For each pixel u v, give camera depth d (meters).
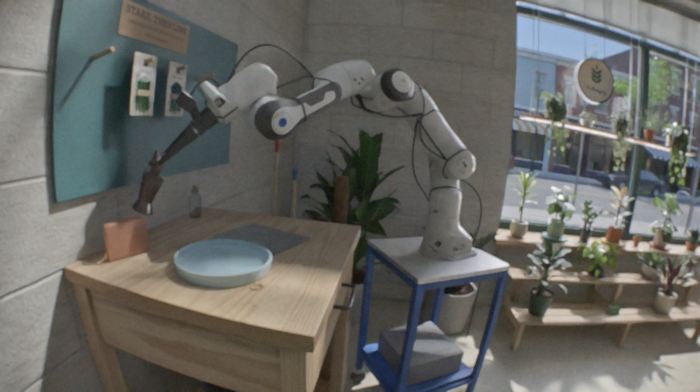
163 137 0.848
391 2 1.951
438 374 1.199
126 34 0.610
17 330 0.401
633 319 1.581
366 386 1.419
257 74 0.775
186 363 0.556
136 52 0.616
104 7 0.519
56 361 0.486
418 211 2.203
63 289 0.527
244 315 0.502
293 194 1.224
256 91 0.789
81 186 0.563
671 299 1.554
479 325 2.003
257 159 1.612
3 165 0.376
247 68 0.778
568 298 2.192
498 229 2.337
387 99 0.978
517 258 2.185
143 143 0.763
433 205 1.148
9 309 0.389
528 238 2.150
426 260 1.129
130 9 0.597
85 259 0.581
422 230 2.225
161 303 0.500
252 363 0.531
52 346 0.481
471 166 1.030
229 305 0.525
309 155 2.213
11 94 0.369
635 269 2.083
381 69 2.052
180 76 0.812
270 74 0.795
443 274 1.017
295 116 0.800
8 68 0.353
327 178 2.229
